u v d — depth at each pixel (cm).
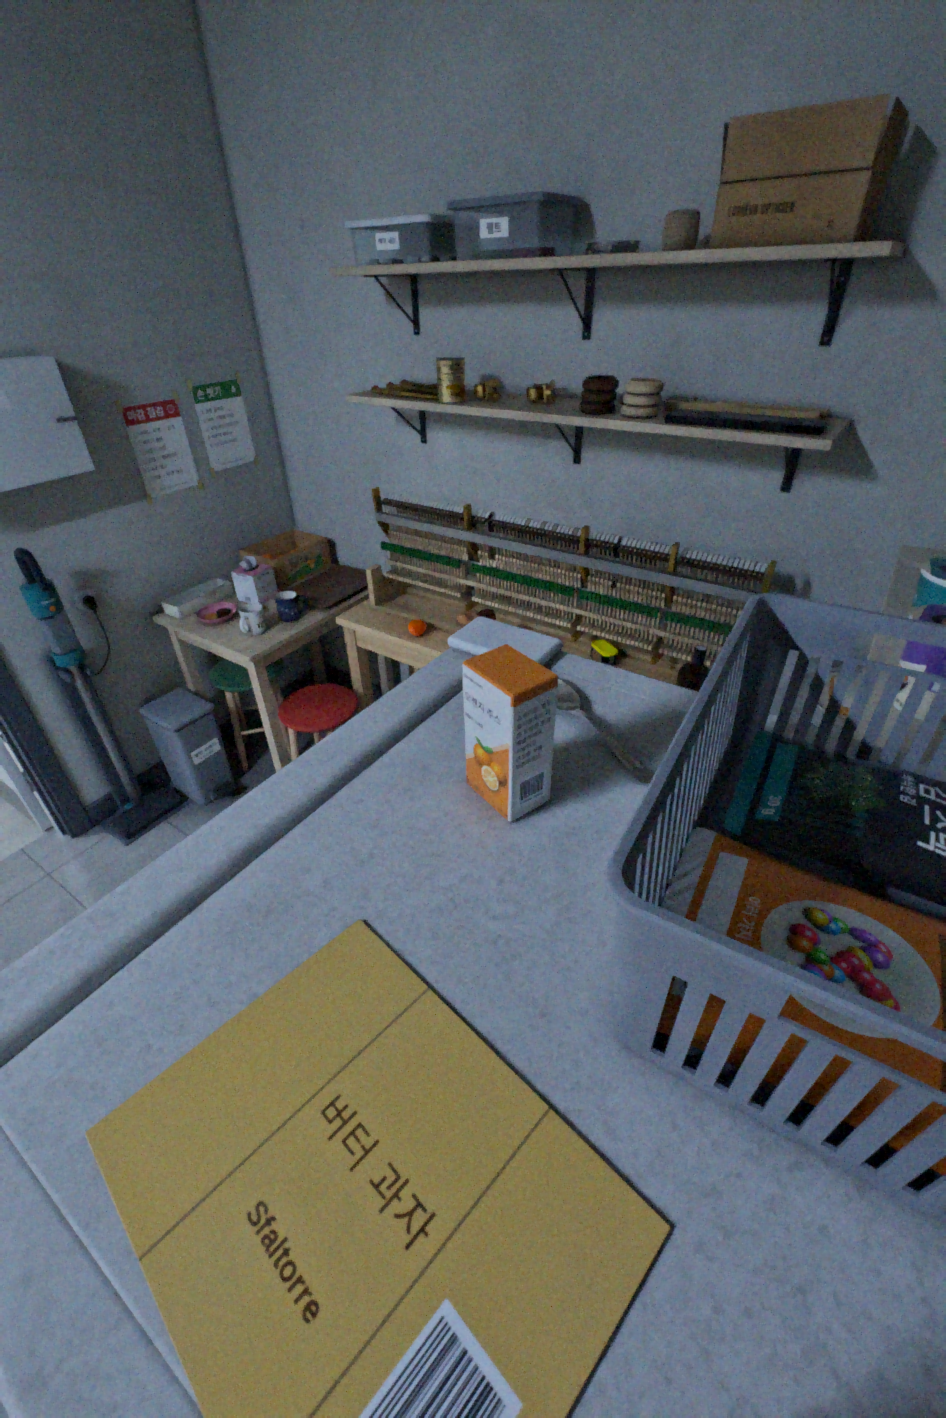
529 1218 23.7
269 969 32.8
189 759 235.2
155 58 180.8
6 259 167.3
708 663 167.5
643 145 140.0
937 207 118.9
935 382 131.4
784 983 19.4
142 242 192.8
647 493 178.7
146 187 189.1
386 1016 30.3
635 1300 21.9
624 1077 28.0
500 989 31.6
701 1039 27.2
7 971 33.6
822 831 36.3
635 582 194.8
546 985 31.7
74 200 175.5
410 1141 25.9
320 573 257.0
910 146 117.1
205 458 232.4
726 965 21.1
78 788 231.7
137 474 213.6
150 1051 29.5
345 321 209.2
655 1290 22.1
